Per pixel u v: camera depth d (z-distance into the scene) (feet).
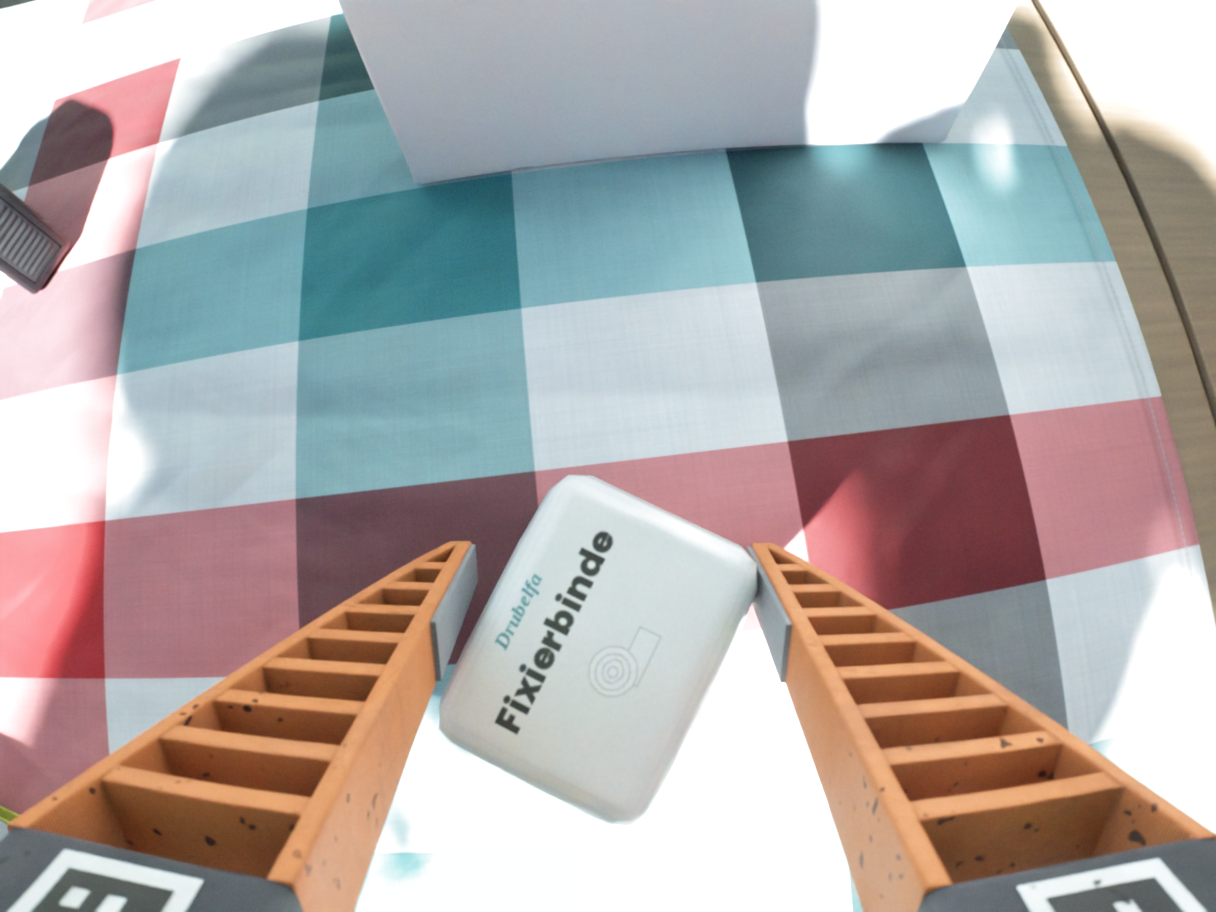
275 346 0.620
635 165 0.656
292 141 0.685
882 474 0.570
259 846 0.241
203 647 0.550
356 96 0.697
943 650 0.357
